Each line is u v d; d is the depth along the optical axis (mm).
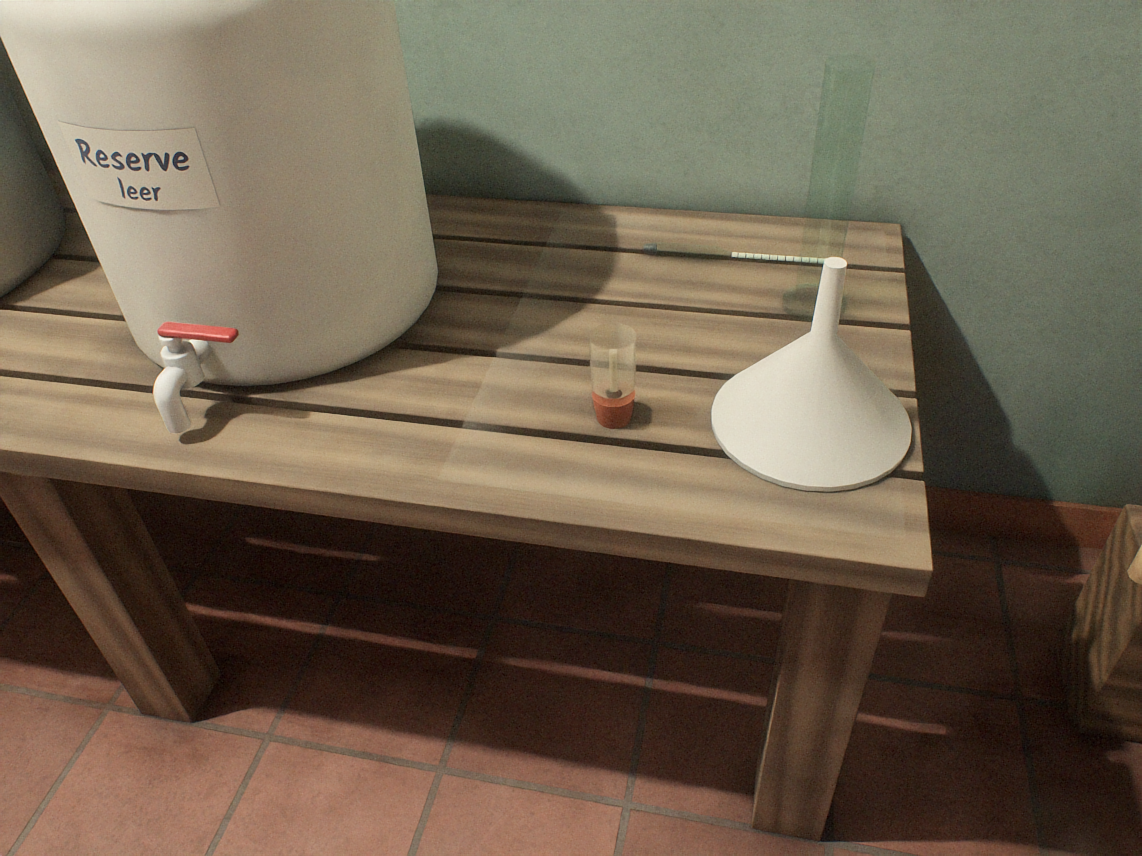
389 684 1268
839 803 1114
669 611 1339
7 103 1065
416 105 1166
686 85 1076
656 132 1121
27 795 1169
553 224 1159
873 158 1085
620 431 858
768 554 747
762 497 786
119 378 956
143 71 711
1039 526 1387
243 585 1413
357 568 1428
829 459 781
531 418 878
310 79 762
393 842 1102
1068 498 1353
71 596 1079
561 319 1000
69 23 694
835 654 845
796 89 1052
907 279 1178
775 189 1137
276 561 1446
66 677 1301
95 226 843
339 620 1354
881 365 915
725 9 1012
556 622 1334
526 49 1089
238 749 1204
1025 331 1190
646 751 1176
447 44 1106
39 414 917
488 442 855
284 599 1388
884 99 1039
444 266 1095
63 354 993
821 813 1036
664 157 1140
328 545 1467
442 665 1287
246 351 888
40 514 978
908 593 742
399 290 942
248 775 1176
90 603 1081
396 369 946
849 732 921
